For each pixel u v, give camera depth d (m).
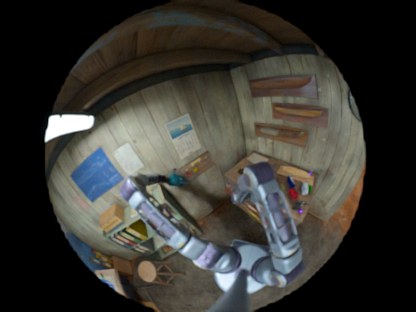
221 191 1.809
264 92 0.942
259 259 0.345
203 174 1.442
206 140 1.291
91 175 0.643
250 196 0.747
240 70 0.995
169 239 0.330
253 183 0.345
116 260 0.821
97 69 0.207
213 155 1.432
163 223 0.349
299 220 0.580
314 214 0.951
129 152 0.840
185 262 1.137
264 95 0.966
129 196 0.356
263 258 0.335
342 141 0.399
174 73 0.833
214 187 1.663
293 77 0.529
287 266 0.145
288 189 0.880
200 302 0.453
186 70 0.880
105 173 0.738
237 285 0.105
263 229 1.262
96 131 0.599
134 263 1.085
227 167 1.681
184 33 0.296
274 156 1.341
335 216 0.621
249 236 1.260
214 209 1.894
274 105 0.939
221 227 1.551
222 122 1.338
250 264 0.349
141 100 0.758
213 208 1.864
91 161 0.623
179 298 0.521
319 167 0.762
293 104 0.743
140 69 0.417
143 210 0.360
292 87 0.625
